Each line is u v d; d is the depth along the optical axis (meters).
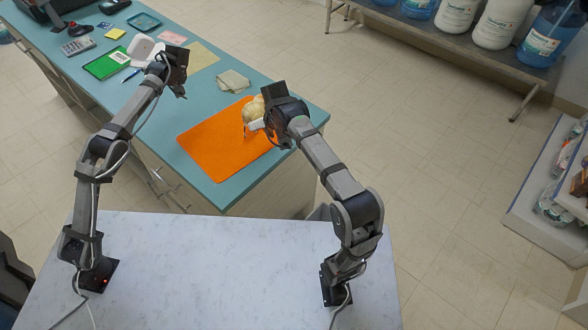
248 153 1.231
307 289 0.922
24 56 3.078
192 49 1.624
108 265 0.935
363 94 2.758
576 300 1.685
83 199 0.805
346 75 2.905
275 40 3.223
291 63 3.007
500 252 1.940
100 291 0.914
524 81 2.694
